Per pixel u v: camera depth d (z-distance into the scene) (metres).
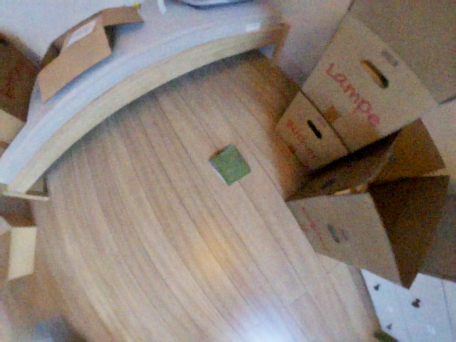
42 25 0.390
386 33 0.140
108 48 0.401
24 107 0.390
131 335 0.512
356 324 0.488
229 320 0.561
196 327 0.548
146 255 0.647
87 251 0.636
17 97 0.347
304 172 0.747
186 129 0.808
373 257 0.264
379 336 0.398
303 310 0.559
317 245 0.581
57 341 0.416
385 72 0.196
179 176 0.744
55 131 0.469
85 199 0.710
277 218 0.692
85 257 0.625
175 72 0.632
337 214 0.379
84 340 0.456
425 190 0.309
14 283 0.496
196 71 0.924
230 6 0.564
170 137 0.797
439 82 0.099
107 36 0.427
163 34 0.482
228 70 0.925
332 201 0.379
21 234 0.515
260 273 0.626
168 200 0.715
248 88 0.882
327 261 0.625
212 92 0.873
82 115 0.506
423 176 0.371
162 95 0.873
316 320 0.533
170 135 0.800
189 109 0.841
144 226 0.683
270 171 0.749
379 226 0.223
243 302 0.588
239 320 0.560
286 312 0.562
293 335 0.516
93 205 0.703
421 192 0.322
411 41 0.107
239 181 0.738
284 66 0.900
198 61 0.641
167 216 0.696
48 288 0.538
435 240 0.218
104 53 0.400
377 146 0.358
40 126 0.397
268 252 0.652
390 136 0.312
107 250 0.644
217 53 0.648
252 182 0.736
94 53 0.391
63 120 0.471
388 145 0.279
